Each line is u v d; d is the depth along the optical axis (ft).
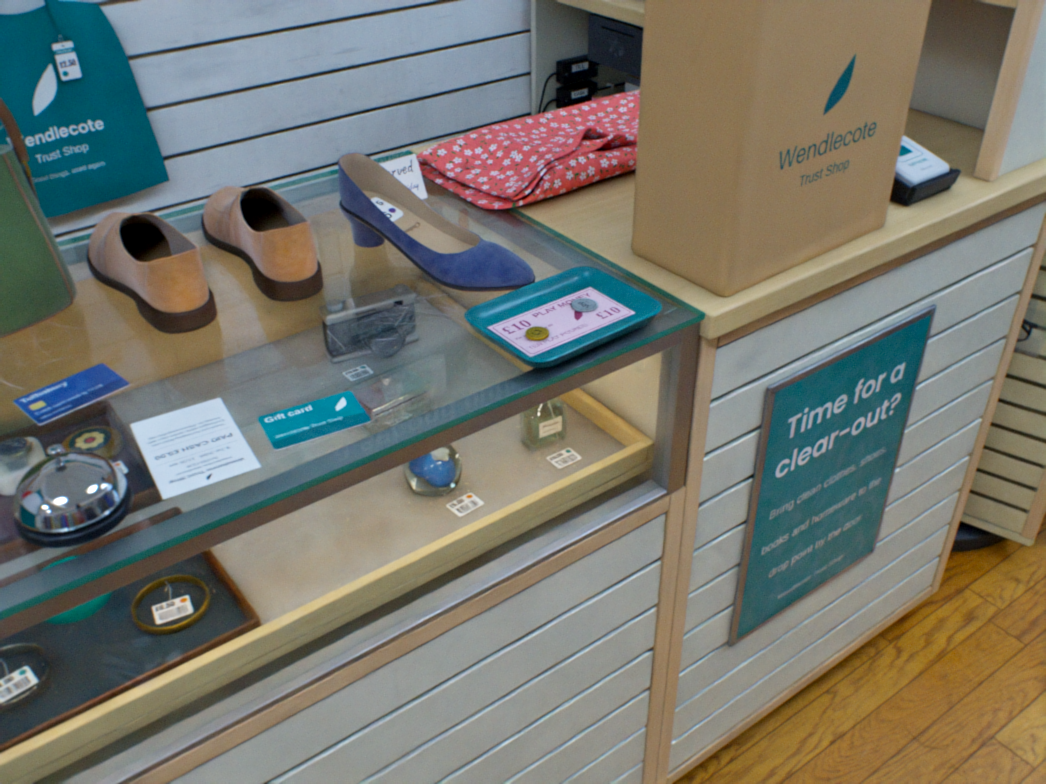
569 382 3.066
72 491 2.362
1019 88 3.956
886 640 6.032
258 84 6.629
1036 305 5.658
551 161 4.075
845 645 5.493
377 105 7.230
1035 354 5.824
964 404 4.974
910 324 4.205
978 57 4.571
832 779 5.254
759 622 4.642
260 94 6.668
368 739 3.297
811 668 5.347
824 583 4.889
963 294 4.420
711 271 3.366
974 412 5.095
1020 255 4.590
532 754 3.986
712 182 3.215
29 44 5.612
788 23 2.944
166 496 2.540
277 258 3.277
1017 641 6.013
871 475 4.647
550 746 4.043
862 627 5.523
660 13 3.130
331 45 6.811
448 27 7.288
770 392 3.781
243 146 6.762
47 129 5.831
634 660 4.158
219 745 2.868
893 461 4.722
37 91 5.730
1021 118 4.099
